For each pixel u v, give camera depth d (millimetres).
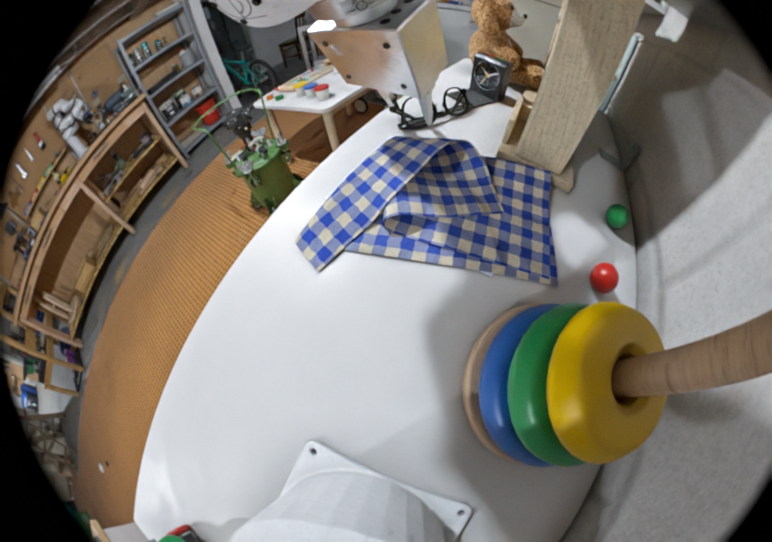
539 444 84
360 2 81
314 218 201
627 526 52
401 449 136
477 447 135
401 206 196
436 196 213
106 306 908
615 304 85
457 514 109
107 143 619
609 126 341
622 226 199
